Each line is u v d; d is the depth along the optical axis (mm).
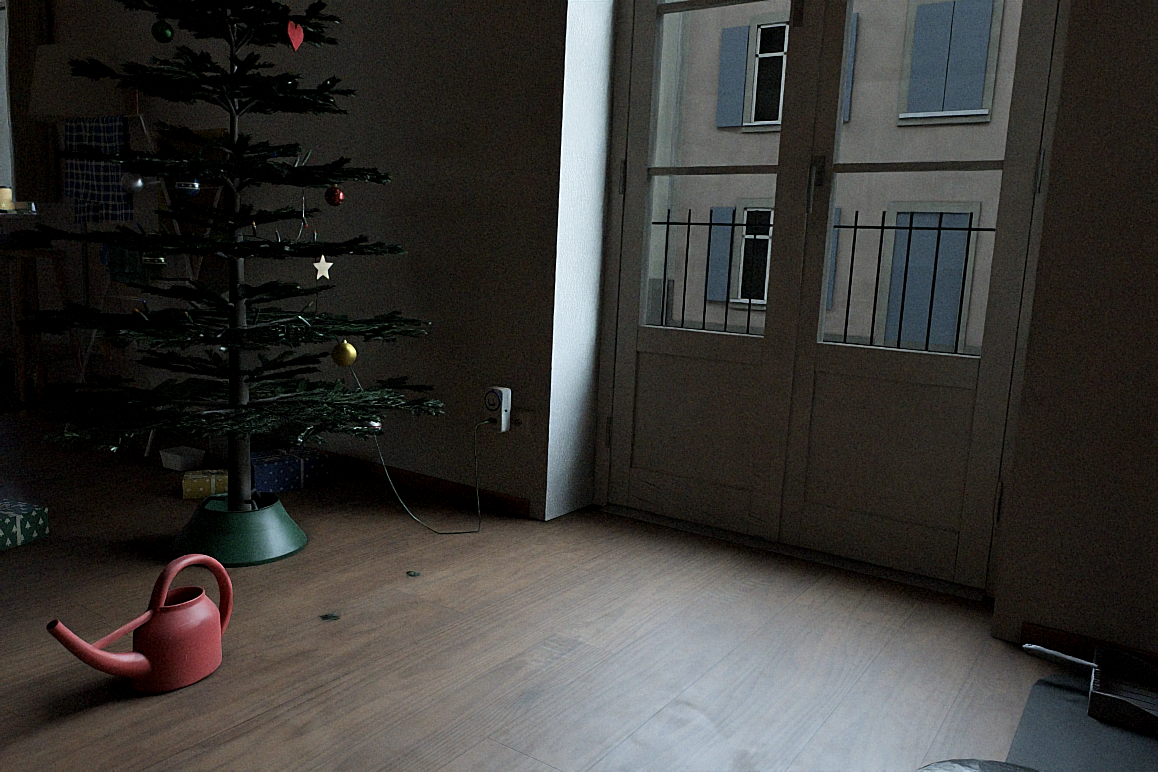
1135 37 1691
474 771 1345
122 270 3336
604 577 2195
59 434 1803
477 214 2671
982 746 1488
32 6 3912
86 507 2556
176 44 3461
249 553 2161
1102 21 1718
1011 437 2122
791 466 2454
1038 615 1890
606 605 2018
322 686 1583
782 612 2027
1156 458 1739
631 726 1498
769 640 1871
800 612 2032
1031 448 1865
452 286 2758
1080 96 1752
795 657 1795
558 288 2545
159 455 3211
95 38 3792
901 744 1482
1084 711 1617
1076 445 1817
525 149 2544
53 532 2329
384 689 1583
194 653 1561
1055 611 1870
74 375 4191
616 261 2708
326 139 3021
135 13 3601
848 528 2379
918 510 2284
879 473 2332
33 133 3984
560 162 2479
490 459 2739
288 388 2512
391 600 1986
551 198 2509
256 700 1523
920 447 2265
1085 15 1733
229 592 1689
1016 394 2107
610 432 2786
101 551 2206
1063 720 1580
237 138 2139
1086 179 1760
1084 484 1815
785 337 2414
